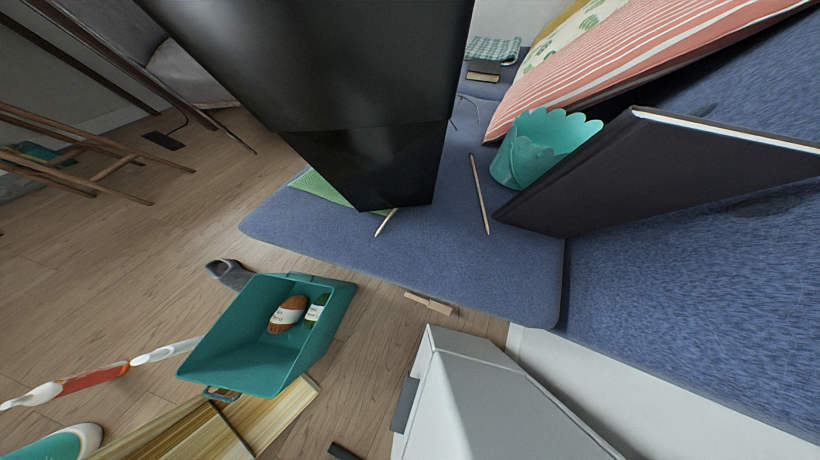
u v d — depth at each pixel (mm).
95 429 416
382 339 553
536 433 194
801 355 105
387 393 489
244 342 485
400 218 311
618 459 189
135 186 794
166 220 717
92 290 575
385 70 95
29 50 741
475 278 264
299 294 601
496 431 183
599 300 229
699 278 157
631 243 225
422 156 184
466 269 269
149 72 560
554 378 380
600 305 225
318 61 87
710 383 130
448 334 488
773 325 117
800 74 160
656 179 147
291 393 465
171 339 522
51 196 743
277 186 841
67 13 430
